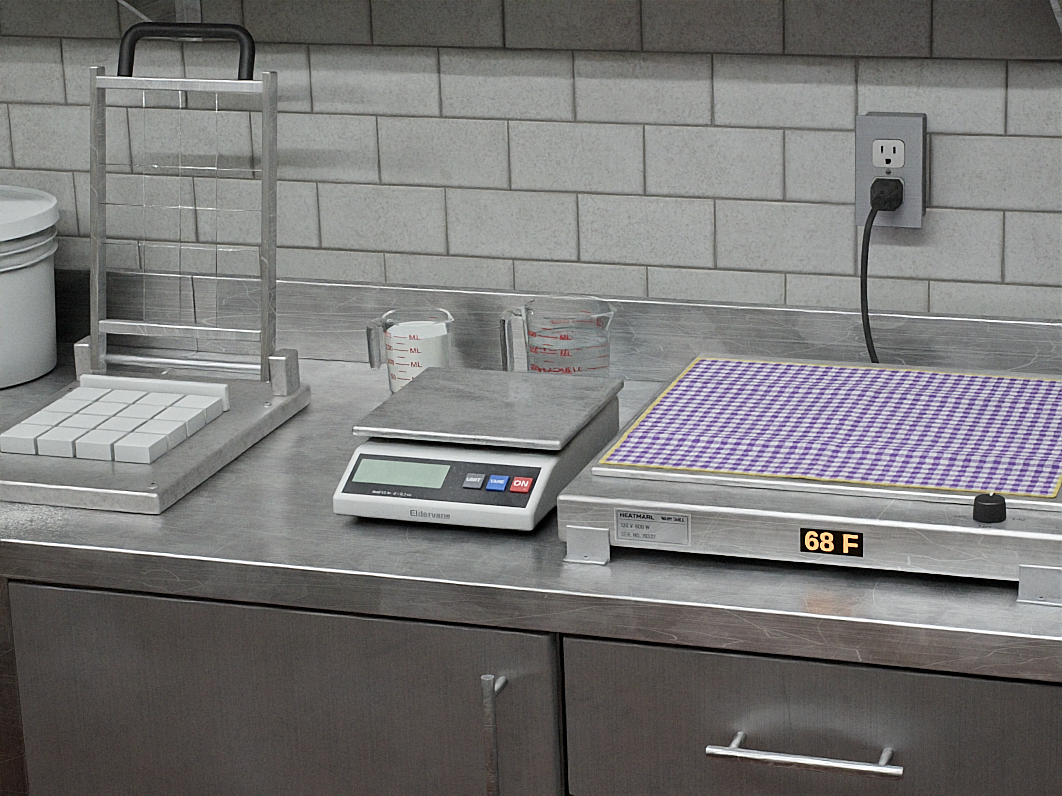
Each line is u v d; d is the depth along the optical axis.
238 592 2.365
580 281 2.874
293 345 2.960
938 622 2.159
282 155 2.947
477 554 2.348
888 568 2.238
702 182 2.793
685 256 2.825
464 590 2.287
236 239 2.998
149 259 3.043
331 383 2.864
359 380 2.871
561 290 2.884
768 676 2.229
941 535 2.212
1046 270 2.700
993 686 2.164
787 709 2.232
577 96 2.811
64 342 3.059
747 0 2.718
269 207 2.724
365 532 2.412
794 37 2.714
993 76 2.658
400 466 2.439
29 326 2.891
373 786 2.393
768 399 2.531
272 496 2.517
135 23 2.959
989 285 2.725
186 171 2.993
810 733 2.232
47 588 2.447
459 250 2.911
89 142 3.023
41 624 2.461
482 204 2.885
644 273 2.847
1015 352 2.686
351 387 2.848
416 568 2.320
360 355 2.935
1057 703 2.150
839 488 2.290
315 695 2.385
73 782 2.503
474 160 2.872
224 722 2.426
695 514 2.281
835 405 2.500
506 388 2.570
